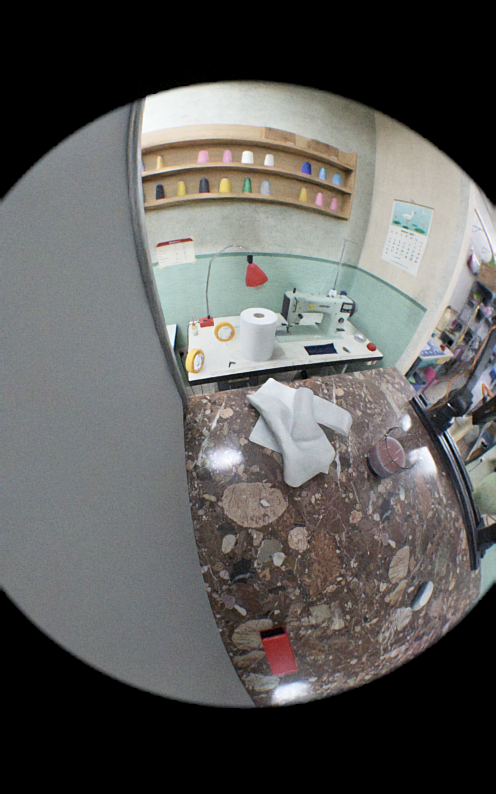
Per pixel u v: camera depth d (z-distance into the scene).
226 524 0.352
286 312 0.898
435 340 1.317
